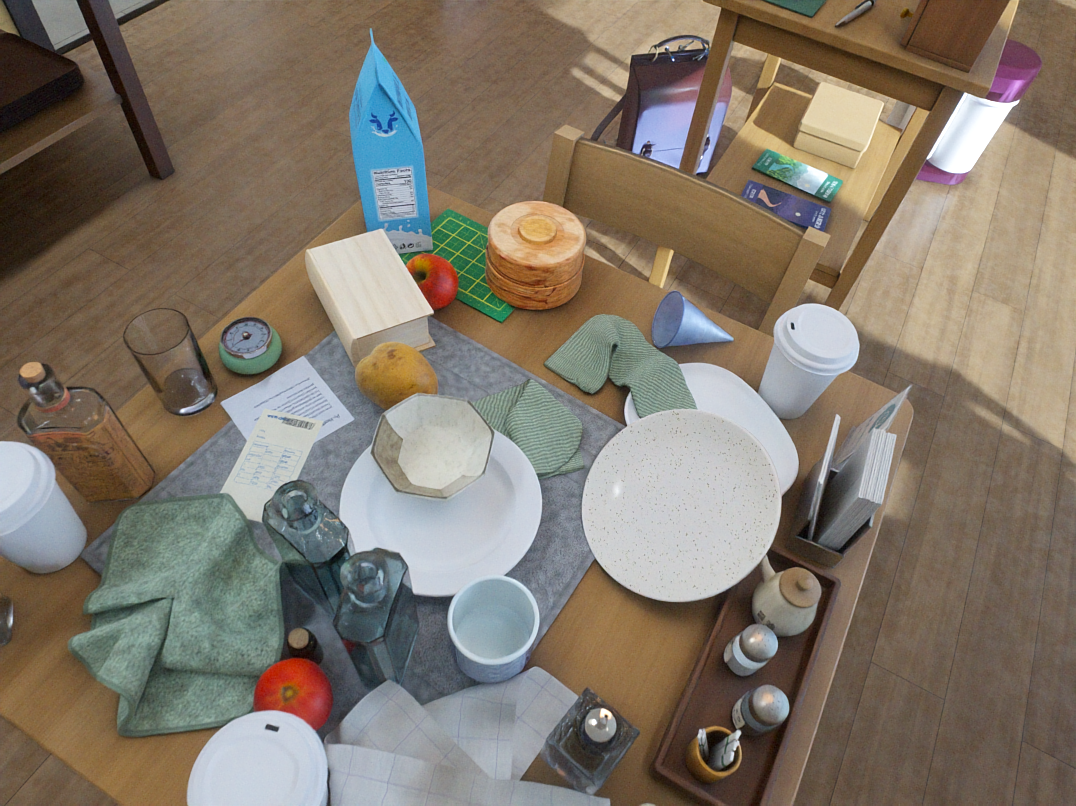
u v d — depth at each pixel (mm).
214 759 498
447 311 923
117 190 2039
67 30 2483
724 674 682
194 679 637
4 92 1759
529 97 2472
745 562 691
